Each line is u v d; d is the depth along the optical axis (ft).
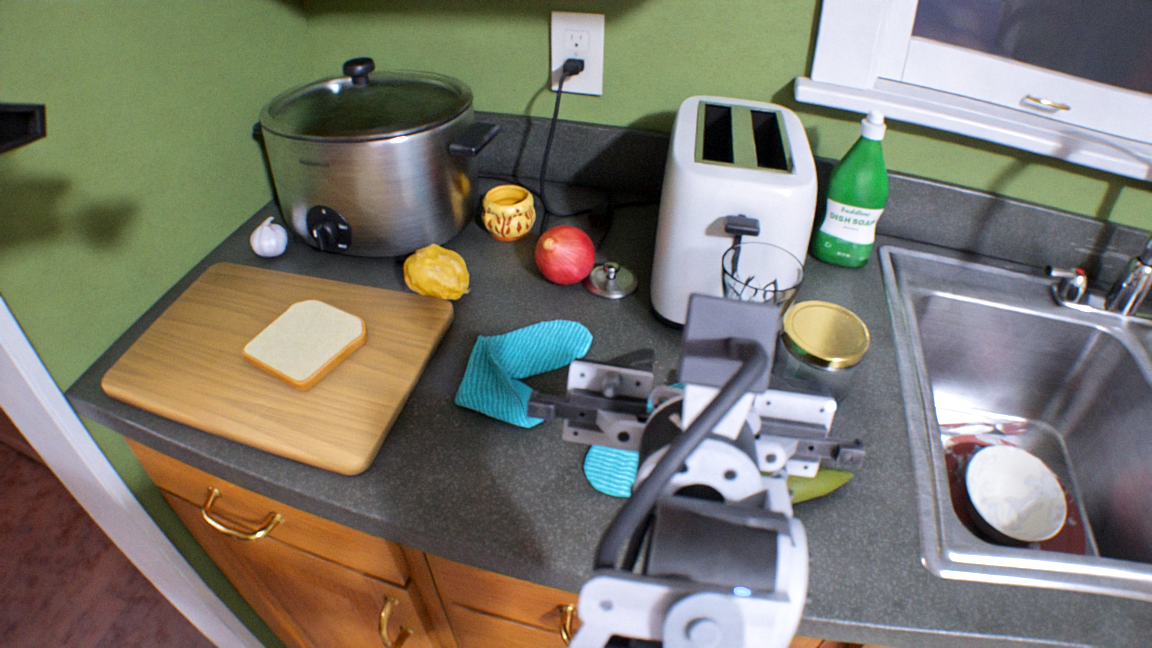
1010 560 1.496
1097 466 2.249
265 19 2.772
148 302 2.423
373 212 2.472
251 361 2.058
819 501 1.731
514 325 2.351
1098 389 2.373
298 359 2.046
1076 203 2.503
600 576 0.600
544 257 2.390
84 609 4.008
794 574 0.612
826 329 1.935
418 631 2.475
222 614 3.063
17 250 1.745
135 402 1.937
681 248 2.109
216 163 2.693
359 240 2.557
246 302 2.351
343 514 1.742
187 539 2.801
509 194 2.859
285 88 3.062
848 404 2.031
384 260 2.679
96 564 4.343
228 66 2.616
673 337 2.304
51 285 1.909
